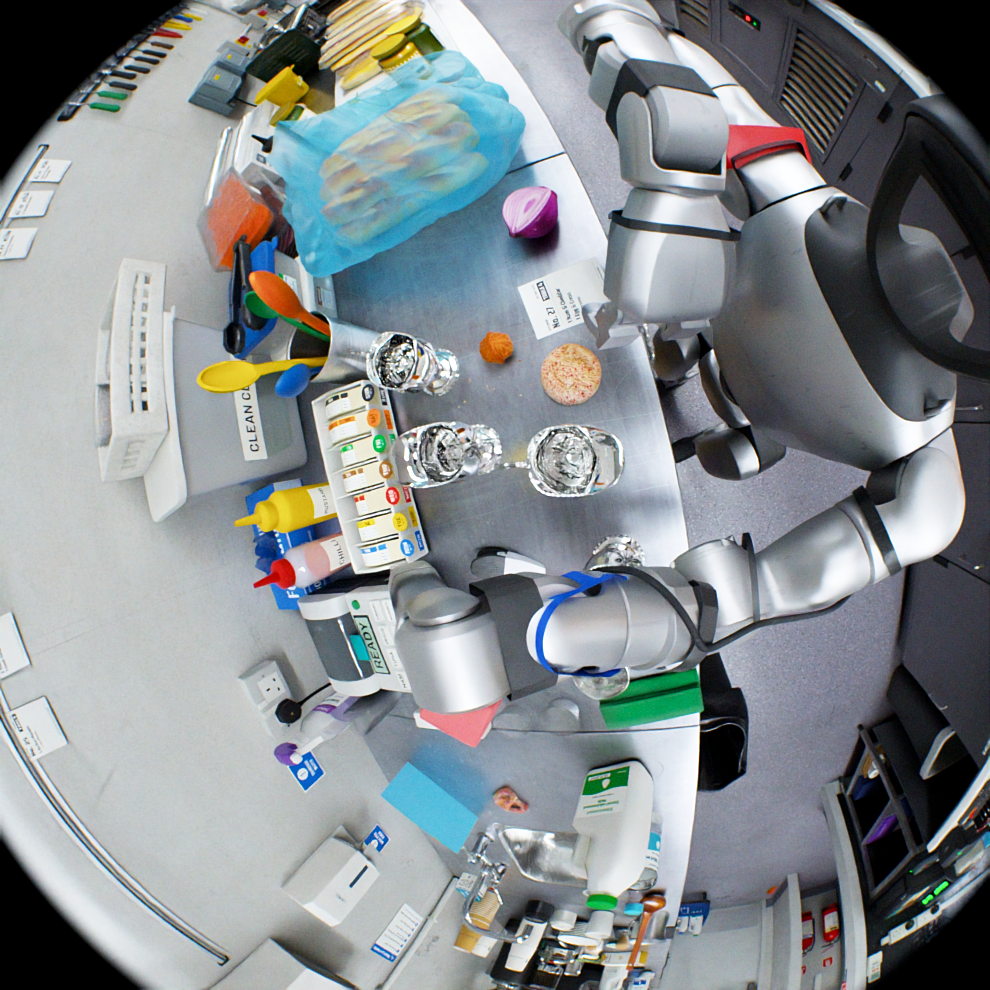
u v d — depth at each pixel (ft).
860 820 2.465
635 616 0.578
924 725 1.932
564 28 0.322
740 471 1.766
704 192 0.394
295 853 1.496
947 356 0.211
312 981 0.611
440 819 2.018
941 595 2.014
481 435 1.534
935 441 0.416
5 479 0.511
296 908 1.204
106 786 0.644
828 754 3.623
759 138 0.379
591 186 3.464
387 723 2.251
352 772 2.268
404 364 1.447
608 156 3.250
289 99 1.426
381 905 1.815
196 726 1.343
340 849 1.673
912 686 2.513
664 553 1.383
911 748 2.213
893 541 0.478
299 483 2.009
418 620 0.523
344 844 1.726
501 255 1.354
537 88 3.144
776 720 3.941
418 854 2.485
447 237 1.414
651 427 1.308
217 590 1.753
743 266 0.637
